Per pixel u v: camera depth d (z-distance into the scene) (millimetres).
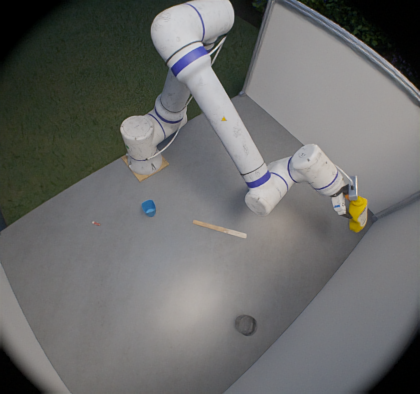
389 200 1174
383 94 903
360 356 511
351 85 1003
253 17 3746
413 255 687
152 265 1060
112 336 915
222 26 592
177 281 1042
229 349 943
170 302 1001
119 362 875
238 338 966
